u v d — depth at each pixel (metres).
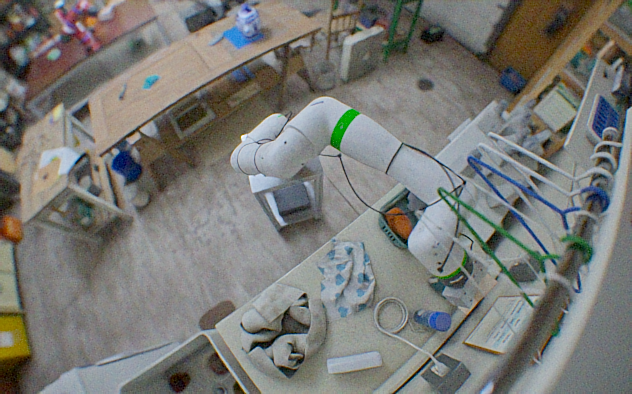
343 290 0.877
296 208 1.732
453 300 0.557
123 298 1.608
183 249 1.808
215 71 1.615
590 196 0.260
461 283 0.520
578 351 0.126
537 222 0.888
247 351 0.726
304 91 2.491
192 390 0.980
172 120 1.990
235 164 0.906
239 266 1.771
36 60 1.994
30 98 1.671
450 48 2.942
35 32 2.491
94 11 1.514
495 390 0.167
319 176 1.224
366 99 2.457
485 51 2.704
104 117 1.470
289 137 0.617
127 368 0.901
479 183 1.140
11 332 1.189
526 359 0.174
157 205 1.956
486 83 2.674
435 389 0.548
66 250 1.732
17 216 1.838
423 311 0.792
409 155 0.575
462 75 2.704
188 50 1.759
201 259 1.782
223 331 0.818
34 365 1.243
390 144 0.588
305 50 2.791
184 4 3.496
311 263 0.936
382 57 2.764
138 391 0.785
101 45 1.944
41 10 2.317
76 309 1.520
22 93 2.411
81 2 1.397
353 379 0.753
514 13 2.145
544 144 1.668
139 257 1.760
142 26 2.085
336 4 2.690
